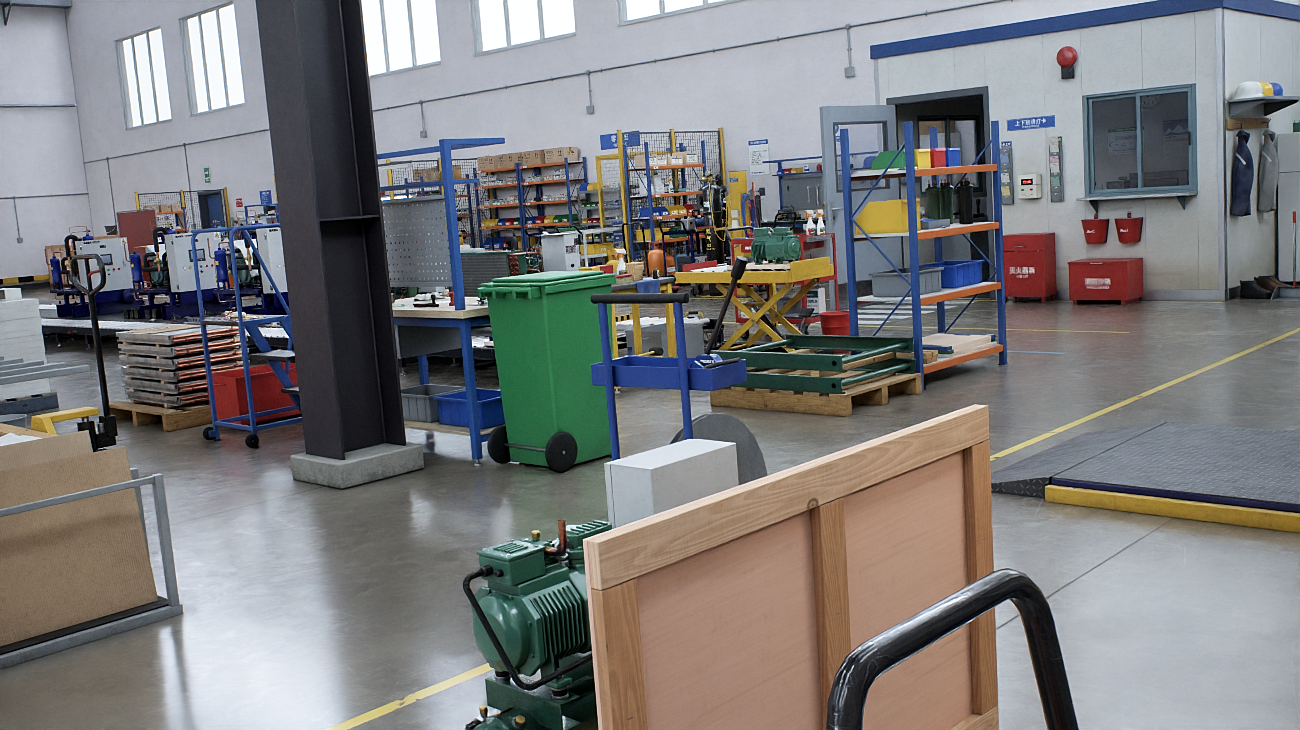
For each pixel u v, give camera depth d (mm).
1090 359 8241
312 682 3515
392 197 20755
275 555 4886
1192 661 3202
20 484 4001
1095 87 11448
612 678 1737
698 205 16071
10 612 3925
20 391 9449
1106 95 11394
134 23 30987
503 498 5560
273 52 5915
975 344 8066
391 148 24232
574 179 20644
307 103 5995
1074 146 11673
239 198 28622
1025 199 12095
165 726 3275
